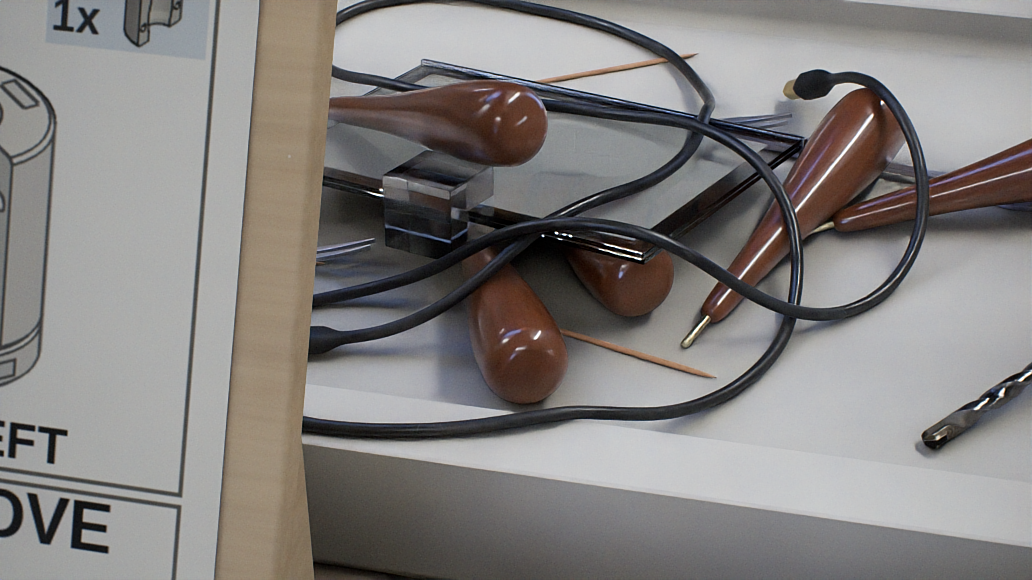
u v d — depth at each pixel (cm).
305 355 55.1
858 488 72.7
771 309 81.3
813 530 72.2
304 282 54.3
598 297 82.3
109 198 54.8
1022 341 81.7
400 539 76.6
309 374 81.0
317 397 77.0
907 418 78.4
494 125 80.4
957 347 81.5
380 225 88.5
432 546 76.4
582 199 81.9
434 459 74.3
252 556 55.1
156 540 55.5
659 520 73.4
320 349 81.3
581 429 75.4
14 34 54.8
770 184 85.2
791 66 97.6
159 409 55.1
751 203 89.2
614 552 74.7
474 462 74.1
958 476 73.1
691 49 98.9
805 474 73.3
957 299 83.8
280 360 54.4
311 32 53.3
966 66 97.3
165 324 54.8
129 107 54.4
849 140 86.9
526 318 78.2
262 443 54.7
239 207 54.1
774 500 72.3
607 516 73.9
